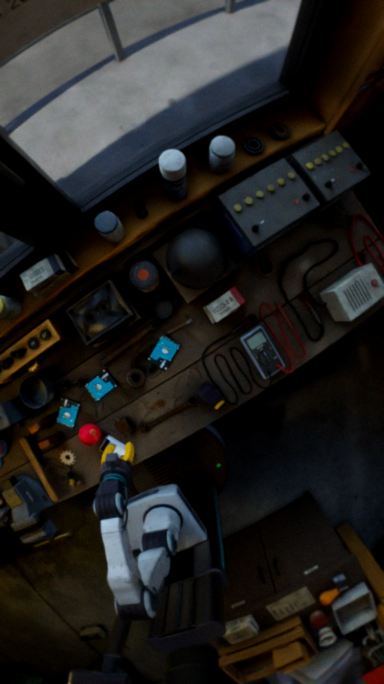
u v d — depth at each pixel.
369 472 1.715
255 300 0.999
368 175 0.733
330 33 0.480
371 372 1.697
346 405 1.737
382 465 1.696
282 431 1.817
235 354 1.019
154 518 1.052
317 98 0.735
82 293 1.020
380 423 1.694
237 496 1.881
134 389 1.081
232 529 1.895
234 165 0.855
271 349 0.964
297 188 0.779
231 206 0.816
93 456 1.119
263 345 0.968
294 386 1.793
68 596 2.146
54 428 1.140
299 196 0.780
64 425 1.132
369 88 0.886
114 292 0.939
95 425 1.086
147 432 1.081
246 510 1.874
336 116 0.745
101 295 0.947
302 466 1.801
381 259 0.908
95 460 1.119
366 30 0.380
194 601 0.807
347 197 0.918
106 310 0.946
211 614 0.717
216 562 0.954
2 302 0.883
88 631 2.073
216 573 0.904
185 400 1.054
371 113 1.257
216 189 0.902
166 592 0.912
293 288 0.975
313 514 1.525
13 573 2.224
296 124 0.809
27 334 1.013
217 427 1.885
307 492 1.776
